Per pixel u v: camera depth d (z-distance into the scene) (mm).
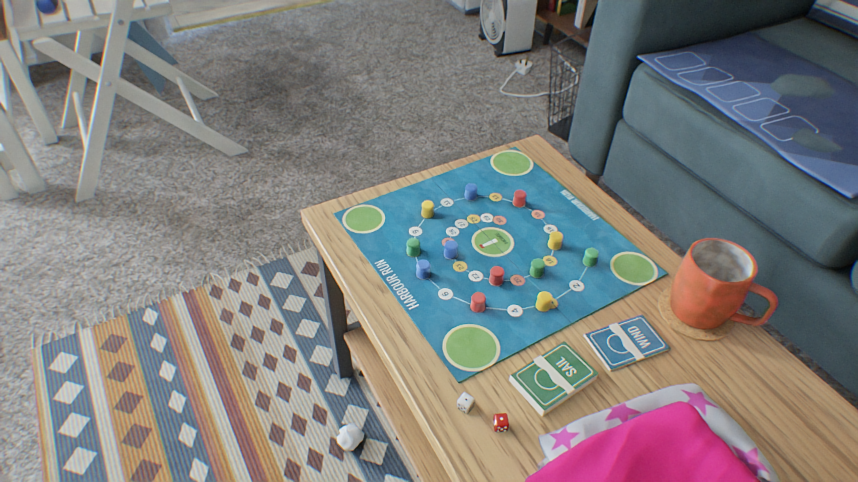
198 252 1492
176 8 2479
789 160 1019
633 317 795
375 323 792
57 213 1590
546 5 2187
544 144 1078
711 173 1172
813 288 1082
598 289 833
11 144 1542
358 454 1119
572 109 1963
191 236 1532
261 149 1797
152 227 1555
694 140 1183
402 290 829
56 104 1961
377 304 814
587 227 921
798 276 1101
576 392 717
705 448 617
